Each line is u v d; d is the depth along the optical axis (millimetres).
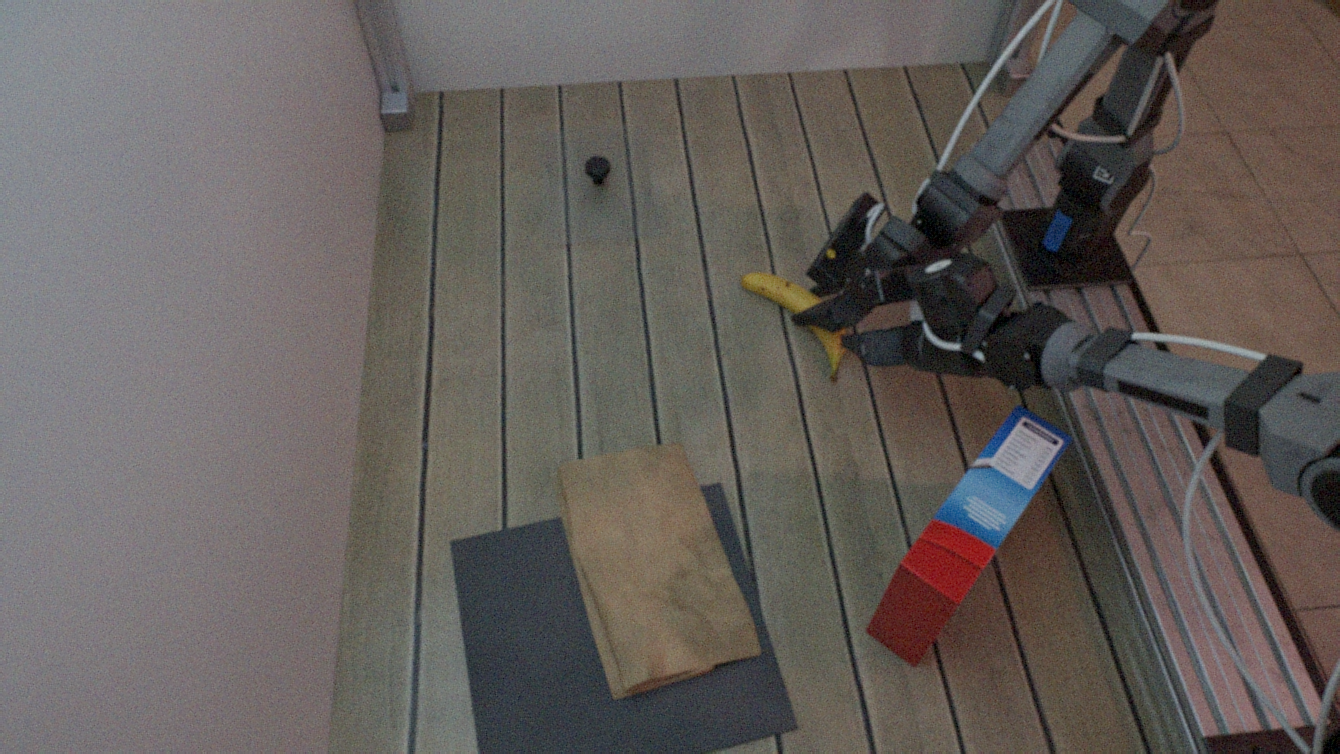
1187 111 2487
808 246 1252
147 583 580
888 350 956
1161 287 2162
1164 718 927
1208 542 985
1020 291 1194
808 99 1409
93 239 548
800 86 1425
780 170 1328
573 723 913
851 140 1363
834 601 987
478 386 1126
